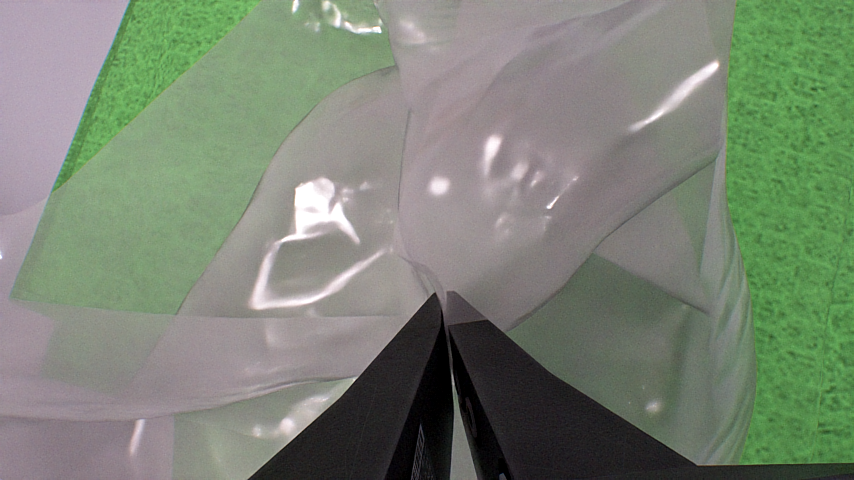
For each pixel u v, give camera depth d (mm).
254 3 195
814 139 168
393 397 71
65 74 249
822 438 161
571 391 66
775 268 162
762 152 168
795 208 164
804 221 163
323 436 64
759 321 160
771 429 155
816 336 158
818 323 159
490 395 68
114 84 205
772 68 172
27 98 248
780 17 175
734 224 165
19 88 249
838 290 168
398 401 70
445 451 88
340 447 62
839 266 169
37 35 254
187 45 194
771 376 157
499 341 82
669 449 54
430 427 79
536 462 55
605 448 55
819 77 171
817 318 159
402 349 84
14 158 243
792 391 155
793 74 171
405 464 64
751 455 155
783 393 156
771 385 157
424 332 89
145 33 206
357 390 74
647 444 55
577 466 53
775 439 155
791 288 161
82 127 205
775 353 158
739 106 171
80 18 254
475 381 72
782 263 162
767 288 161
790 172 166
